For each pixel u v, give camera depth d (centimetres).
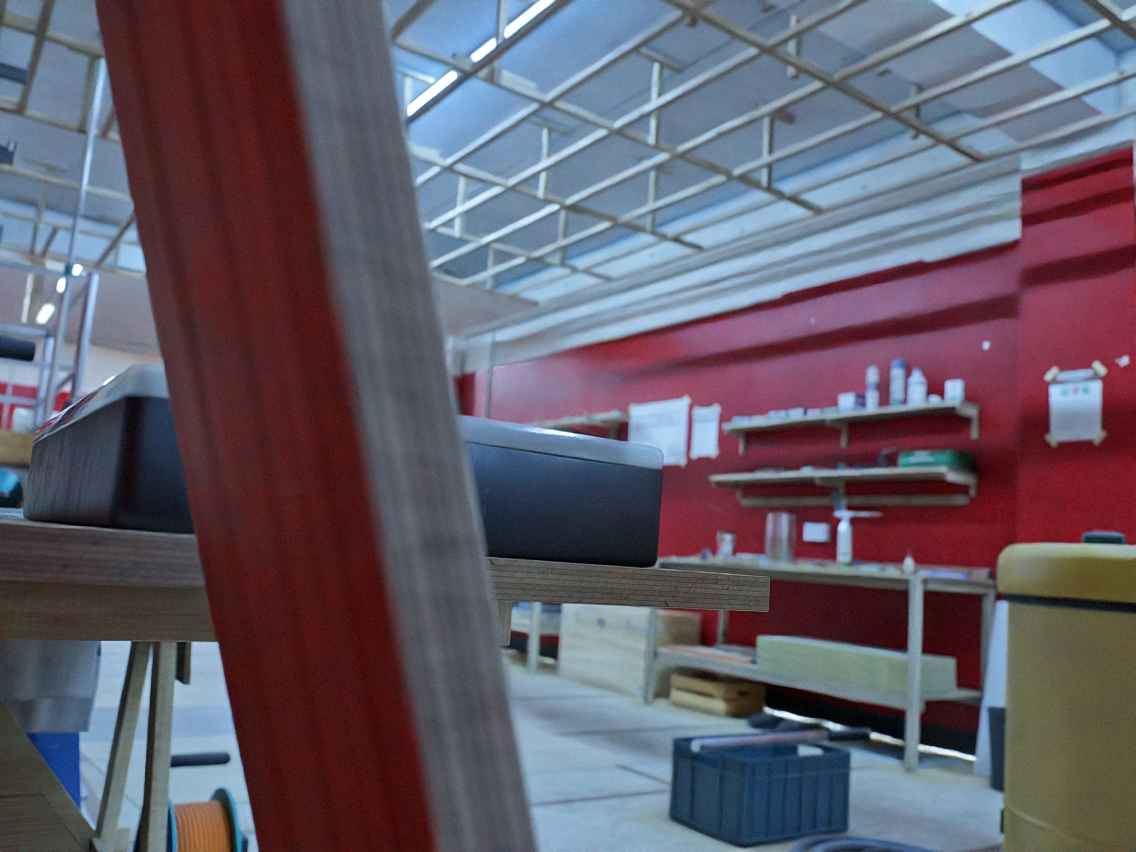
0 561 29.6
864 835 283.1
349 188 17.5
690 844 261.3
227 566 26.2
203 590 55.4
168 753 120.0
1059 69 369.1
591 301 728.9
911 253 491.0
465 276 802.6
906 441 477.6
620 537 45.0
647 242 570.9
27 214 694.9
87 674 153.5
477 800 18.1
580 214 629.6
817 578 438.4
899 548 472.2
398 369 17.8
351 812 21.1
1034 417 408.1
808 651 437.0
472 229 683.8
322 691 21.4
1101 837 161.3
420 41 433.7
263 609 24.1
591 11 399.9
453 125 517.8
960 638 438.2
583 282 714.4
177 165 23.8
